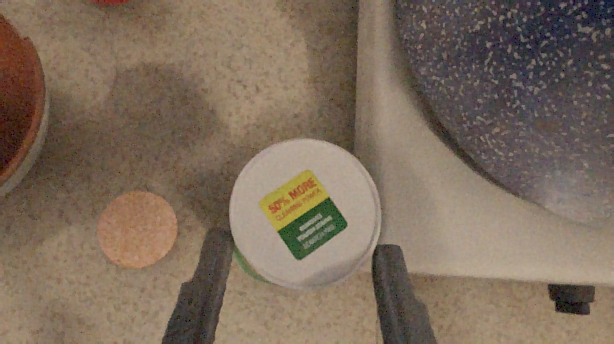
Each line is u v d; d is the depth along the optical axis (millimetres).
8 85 329
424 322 158
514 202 309
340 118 397
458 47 245
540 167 251
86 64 373
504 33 211
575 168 234
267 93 392
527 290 387
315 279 187
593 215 272
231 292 350
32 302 328
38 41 372
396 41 324
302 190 194
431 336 153
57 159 353
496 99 239
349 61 410
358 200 197
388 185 300
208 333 145
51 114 360
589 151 217
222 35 397
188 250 353
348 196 197
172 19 394
